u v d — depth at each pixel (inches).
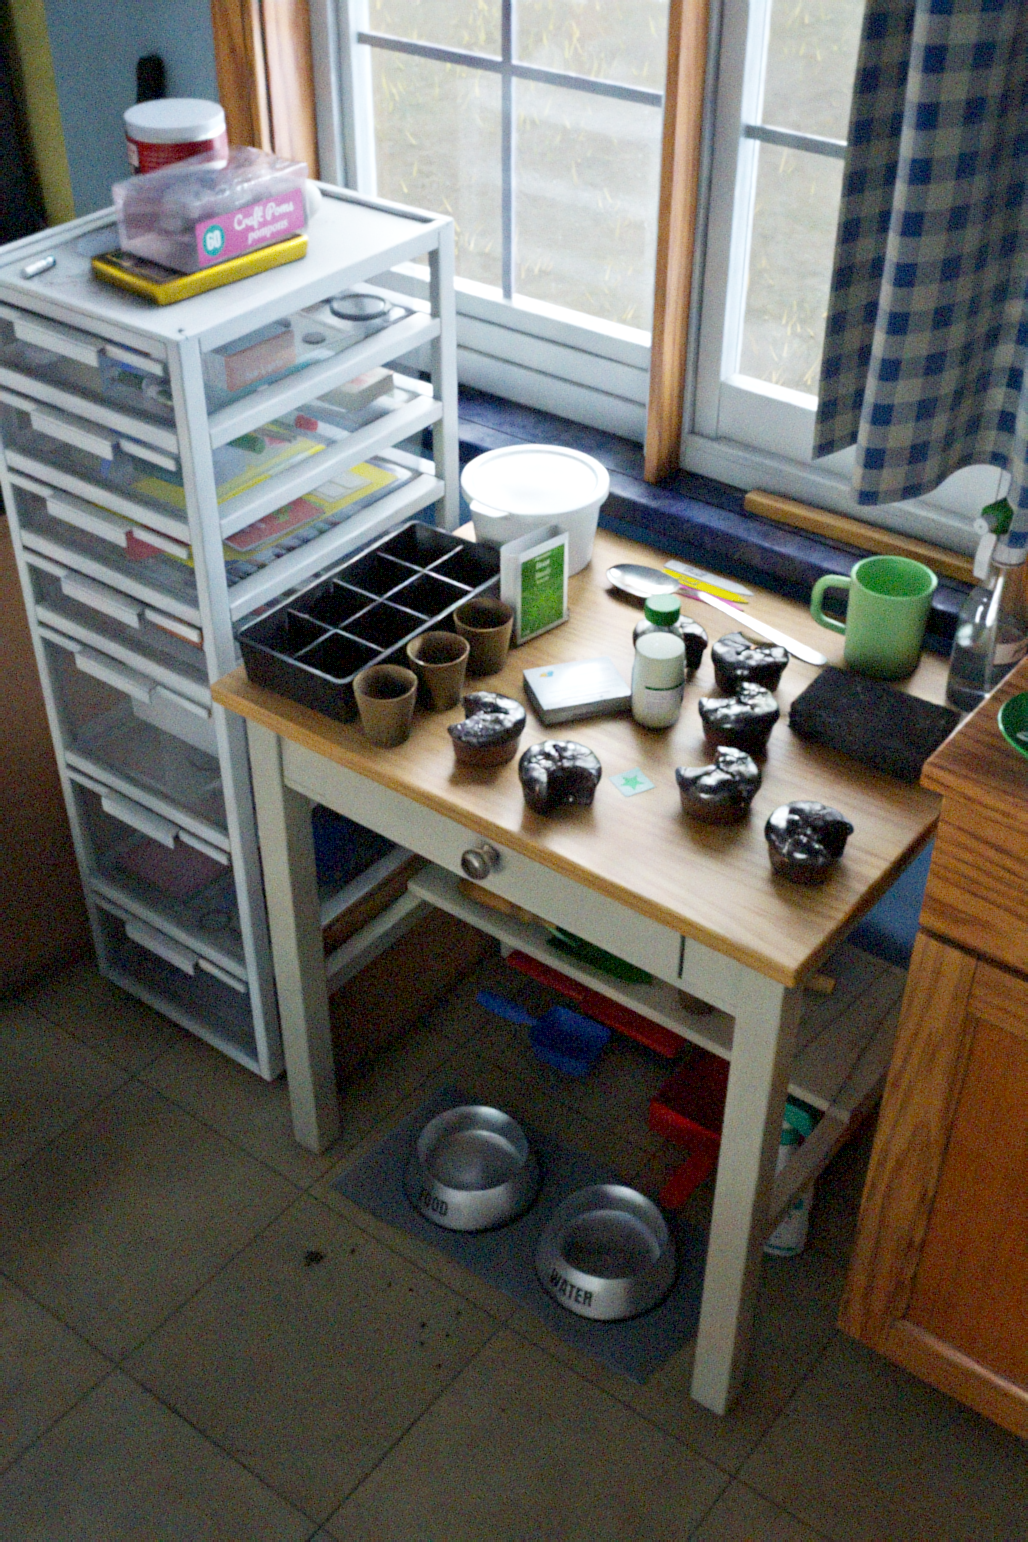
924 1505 68.29
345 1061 85.23
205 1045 88.55
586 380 79.47
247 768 73.10
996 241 58.43
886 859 57.95
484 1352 74.02
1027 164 57.73
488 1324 75.15
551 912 61.68
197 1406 71.94
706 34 65.34
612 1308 74.73
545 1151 82.77
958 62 52.79
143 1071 87.11
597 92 72.34
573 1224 78.74
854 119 57.43
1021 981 54.50
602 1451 70.26
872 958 77.76
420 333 71.28
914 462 61.58
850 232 60.09
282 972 75.95
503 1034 89.15
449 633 64.91
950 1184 61.86
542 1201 80.43
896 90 57.86
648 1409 71.80
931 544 70.60
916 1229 63.86
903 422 60.28
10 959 89.97
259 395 65.98
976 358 60.93
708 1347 69.36
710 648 68.35
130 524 67.65
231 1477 69.36
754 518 73.23
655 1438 70.73
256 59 77.24
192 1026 86.47
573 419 80.73
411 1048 88.37
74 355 63.54
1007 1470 69.48
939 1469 69.54
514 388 82.09
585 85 72.53
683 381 74.20
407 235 68.61
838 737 62.51
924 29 52.13
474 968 92.94
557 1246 77.71
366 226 70.35
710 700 62.59
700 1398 71.72
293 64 78.83
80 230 69.69
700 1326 68.96
